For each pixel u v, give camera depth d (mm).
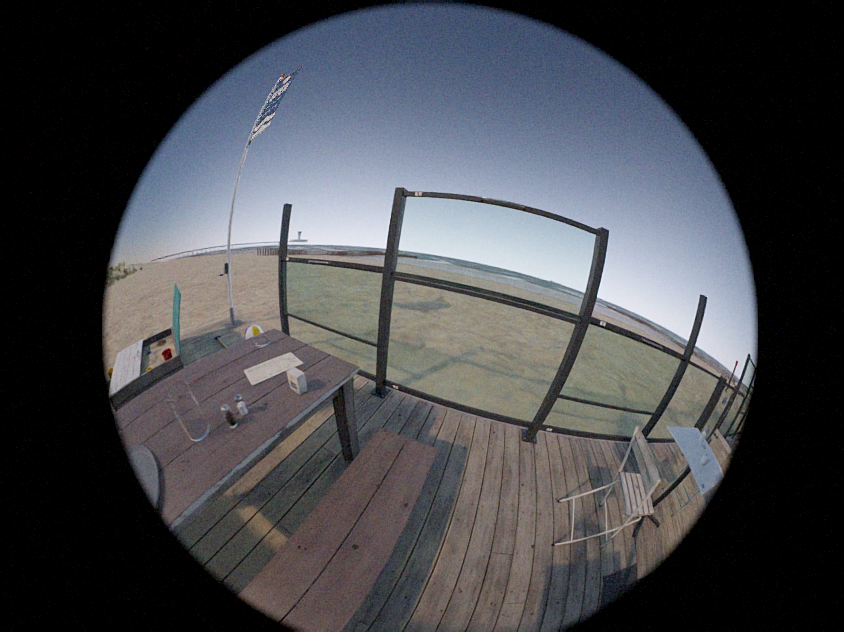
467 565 572
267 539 423
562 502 913
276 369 796
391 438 959
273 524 535
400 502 632
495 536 749
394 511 588
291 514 656
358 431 1452
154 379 640
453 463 1301
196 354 1504
